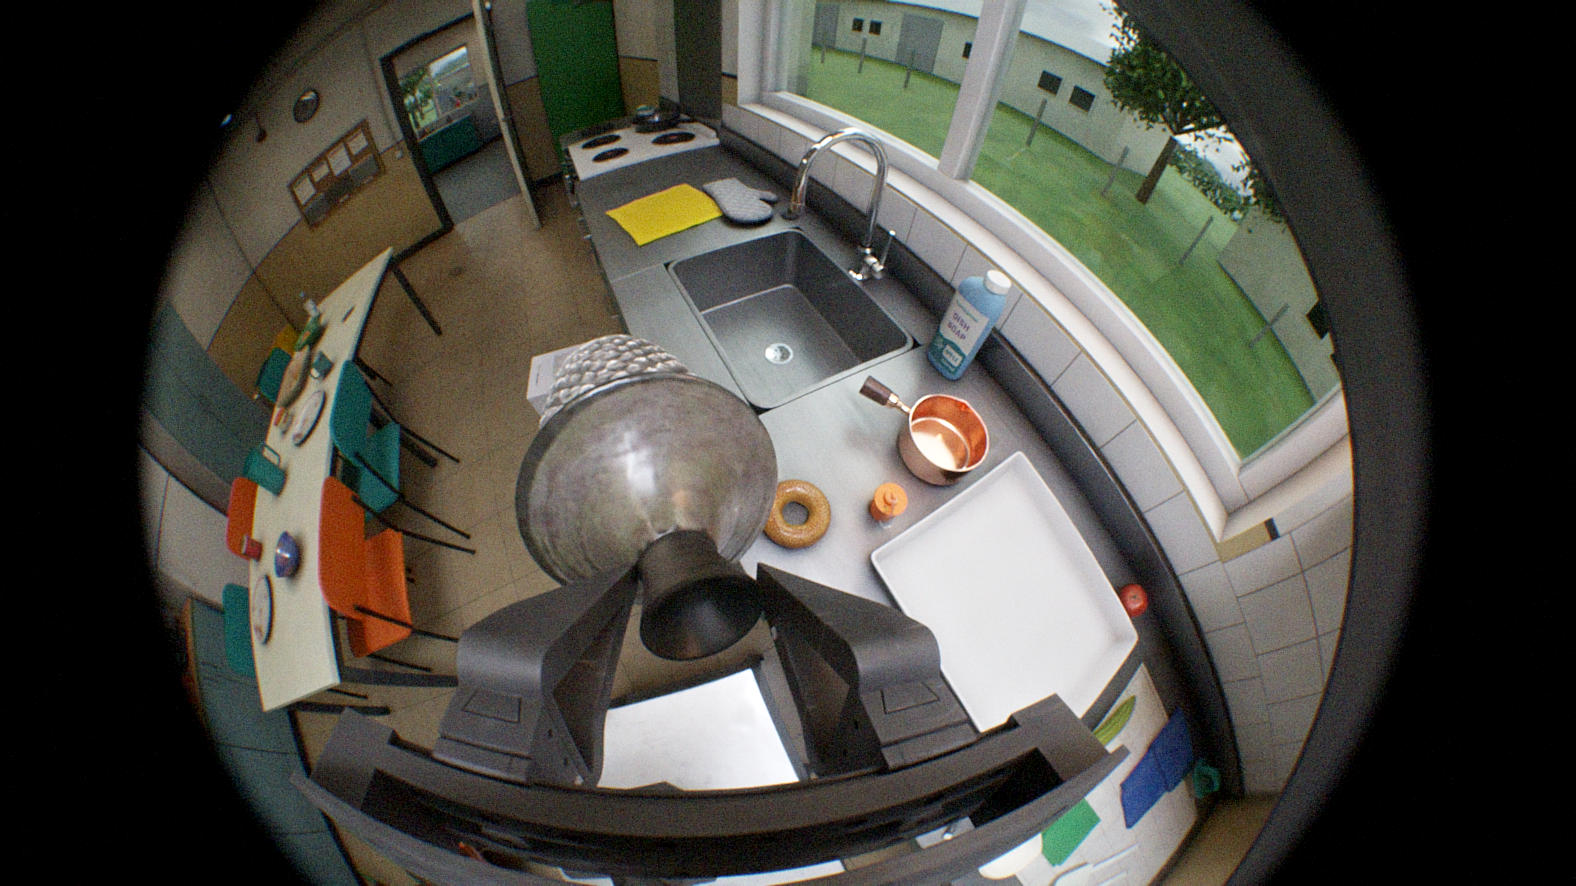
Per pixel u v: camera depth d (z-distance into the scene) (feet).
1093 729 1.324
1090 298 1.756
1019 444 2.150
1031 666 1.518
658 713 1.620
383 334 6.262
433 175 12.323
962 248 2.156
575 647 0.229
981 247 2.055
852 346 3.183
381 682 1.900
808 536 1.713
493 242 7.918
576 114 7.022
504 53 4.999
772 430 2.083
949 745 0.174
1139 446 1.572
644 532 0.413
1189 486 1.332
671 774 1.464
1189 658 1.346
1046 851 0.969
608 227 3.028
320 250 5.018
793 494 1.814
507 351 6.004
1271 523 0.837
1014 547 1.822
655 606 0.324
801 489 1.815
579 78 6.156
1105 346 1.742
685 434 0.469
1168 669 1.434
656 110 5.291
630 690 3.750
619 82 6.846
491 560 4.269
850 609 0.292
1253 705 0.786
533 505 0.420
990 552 1.806
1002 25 1.114
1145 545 1.635
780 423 2.107
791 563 1.753
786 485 1.817
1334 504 0.445
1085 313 1.833
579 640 0.238
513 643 0.180
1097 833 0.965
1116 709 1.360
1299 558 0.649
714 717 1.638
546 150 8.539
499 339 6.147
